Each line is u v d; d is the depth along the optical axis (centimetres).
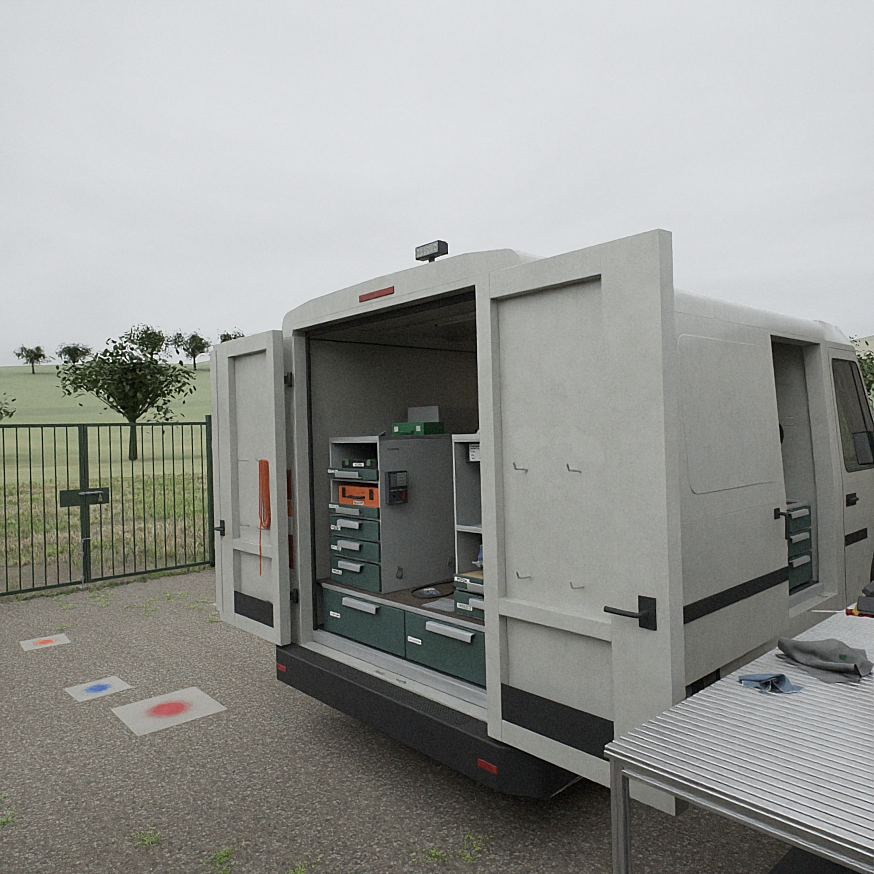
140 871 267.7
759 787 149.0
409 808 307.2
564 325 239.1
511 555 259.5
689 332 328.4
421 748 293.5
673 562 207.7
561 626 236.5
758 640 359.8
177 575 842.3
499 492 260.3
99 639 580.6
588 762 229.1
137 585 789.9
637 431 213.1
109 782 337.9
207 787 330.5
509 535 260.1
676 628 208.0
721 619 332.1
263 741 378.5
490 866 264.9
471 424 487.3
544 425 246.5
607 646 228.3
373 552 368.5
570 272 231.0
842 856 131.8
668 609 206.3
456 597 320.7
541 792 254.9
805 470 488.3
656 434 208.2
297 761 354.3
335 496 403.0
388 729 310.6
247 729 394.5
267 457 400.2
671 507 207.7
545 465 246.5
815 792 146.9
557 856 269.9
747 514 354.1
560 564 242.3
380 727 315.0
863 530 510.2
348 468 396.1
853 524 496.2
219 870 267.0
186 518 1384.1
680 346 320.5
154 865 271.2
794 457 493.7
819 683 206.9
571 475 238.0
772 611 372.5
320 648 382.2
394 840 283.4
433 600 350.2
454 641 313.5
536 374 248.9
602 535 229.0
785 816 138.3
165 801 318.8
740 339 366.0
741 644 346.2
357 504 386.9
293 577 396.6
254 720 406.7
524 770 256.5
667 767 158.6
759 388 376.0
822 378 476.2
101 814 309.2
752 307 411.0
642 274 210.8
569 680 240.3
